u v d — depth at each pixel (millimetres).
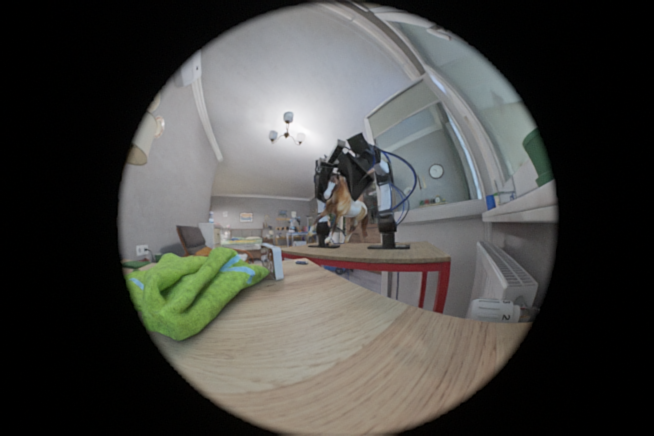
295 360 53
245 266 166
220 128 1100
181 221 802
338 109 1340
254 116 1171
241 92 708
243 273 150
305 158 2622
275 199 5343
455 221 551
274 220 5242
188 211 965
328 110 1349
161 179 371
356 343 74
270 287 185
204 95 438
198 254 739
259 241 3297
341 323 104
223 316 80
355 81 875
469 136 376
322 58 560
